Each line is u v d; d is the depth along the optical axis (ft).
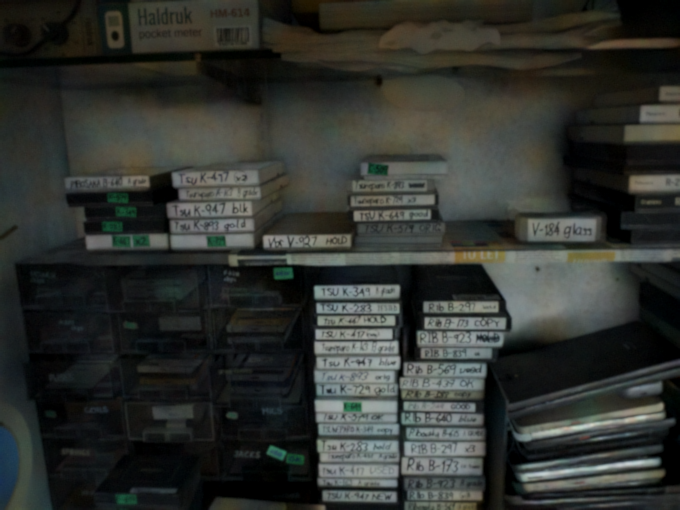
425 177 2.084
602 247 2.055
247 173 2.105
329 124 2.707
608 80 2.603
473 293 2.256
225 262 2.124
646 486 2.093
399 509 2.372
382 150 2.720
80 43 1.857
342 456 2.345
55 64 1.747
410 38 1.609
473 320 2.157
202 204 2.151
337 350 2.247
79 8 1.769
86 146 2.786
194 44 1.743
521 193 2.729
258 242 2.220
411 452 2.304
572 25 1.597
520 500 2.172
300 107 2.697
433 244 2.132
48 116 2.627
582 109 2.635
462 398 2.262
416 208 2.099
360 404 2.260
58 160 2.708
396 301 2.175
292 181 2.772
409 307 2.875
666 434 2.030
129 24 1.739
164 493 2.065
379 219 2.114
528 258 2.056
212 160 2.770
